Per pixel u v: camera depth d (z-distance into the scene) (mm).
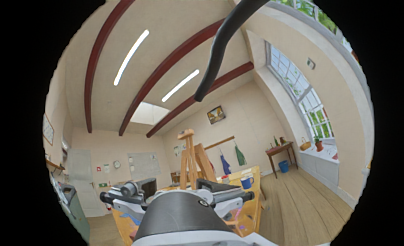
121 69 961
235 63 1907
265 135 2442
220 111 3179
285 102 1656
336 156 353
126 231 193
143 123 2975
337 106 252
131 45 737
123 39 551
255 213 312
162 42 977
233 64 1929
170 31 841
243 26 880
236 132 2872
